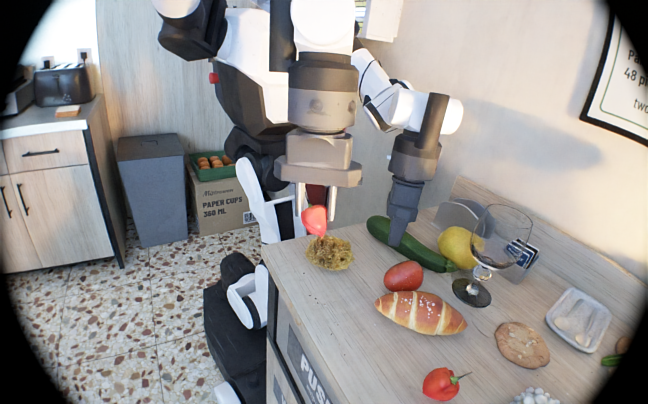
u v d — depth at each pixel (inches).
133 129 71.78
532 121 25.00
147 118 72.34
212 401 42.15
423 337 16.66
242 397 37.23
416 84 36.24
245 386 37.75
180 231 73.37
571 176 22.76
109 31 59.25
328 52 12.62
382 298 17.49
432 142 18.84
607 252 20.77
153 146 66.16
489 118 28.64
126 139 68.13
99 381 40.65
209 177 72.44
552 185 24.25
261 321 43.69
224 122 83.00
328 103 13.03
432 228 27.60
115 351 46.00
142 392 41.05
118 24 59.53
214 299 52.19
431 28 32.85
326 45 11.97
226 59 26.06
